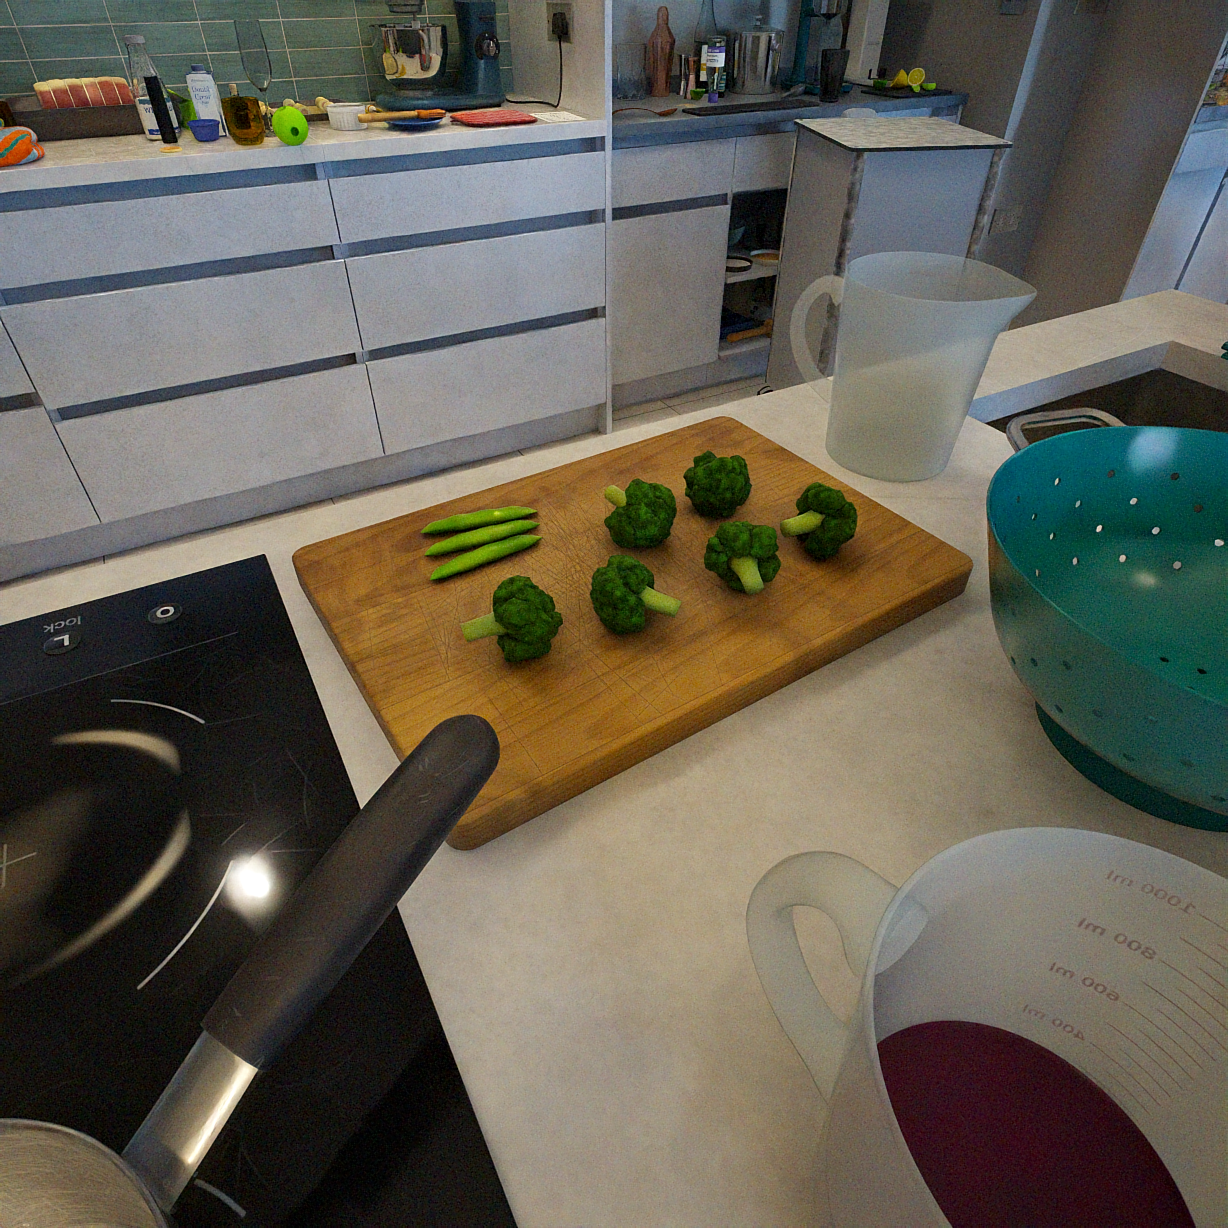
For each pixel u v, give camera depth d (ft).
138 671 1.444
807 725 1.364
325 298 6.421
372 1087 0.913
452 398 7.464
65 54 6.262
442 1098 0.905
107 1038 0.954
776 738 1.341
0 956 1.032
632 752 1.264
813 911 1.097
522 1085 0.927
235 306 6.133
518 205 6.763
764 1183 0.854
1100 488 1.451
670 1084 0.928
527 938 1.066
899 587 1.546
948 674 1.462
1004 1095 0.791
